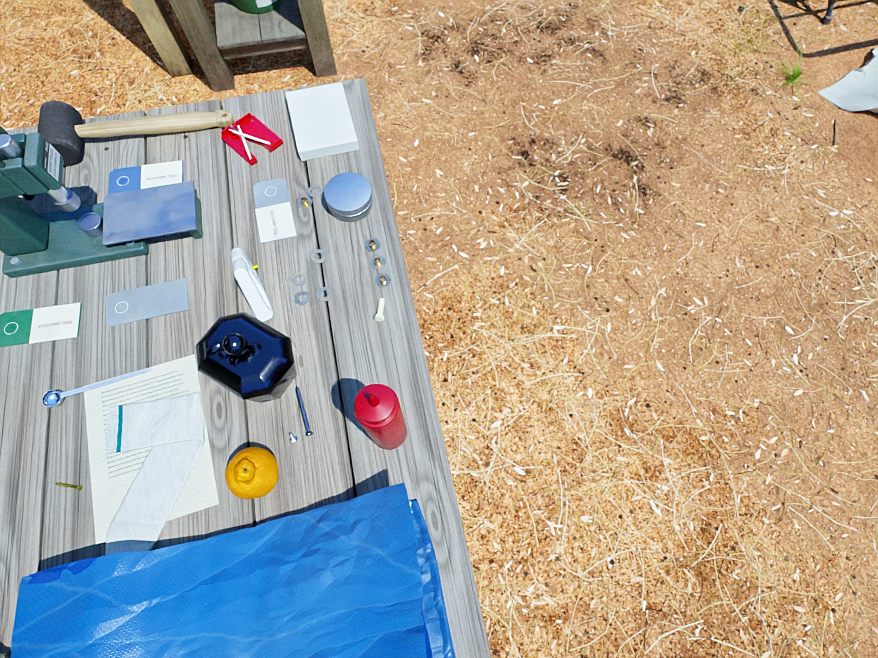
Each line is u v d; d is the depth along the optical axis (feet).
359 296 2.757
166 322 2.678
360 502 2.215
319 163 3.079
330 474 2.410
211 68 6.656
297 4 6.717
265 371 2.288
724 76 7.288
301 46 6.740
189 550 2.195
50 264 2.716
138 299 2.716
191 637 2.055
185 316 2.692
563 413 5.431
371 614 2.015
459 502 5.068
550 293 5.954
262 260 2.826
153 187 2.819
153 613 2.055
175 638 2.042
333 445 2.461
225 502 2.354
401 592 2.000
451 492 2.392
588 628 4.689
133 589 2.075
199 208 2.900
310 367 2.603
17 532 2.289
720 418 5.442
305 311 2.718
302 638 2.052
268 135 3.127
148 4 6.152
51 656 1.937
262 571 2.170
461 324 5.783
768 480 5.217
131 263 2.802
